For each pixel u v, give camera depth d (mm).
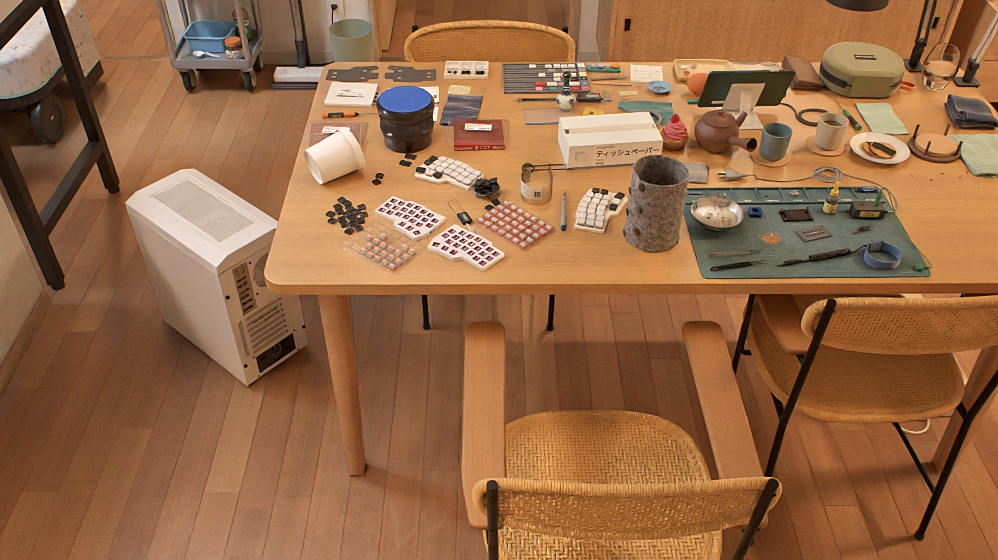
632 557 1596
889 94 2233
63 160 3300
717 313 2696
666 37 3373
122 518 2142
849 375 1931
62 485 2212
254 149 3363
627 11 3303
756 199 1903
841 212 1878
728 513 1360
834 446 2318
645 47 3400
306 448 2303
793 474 2250
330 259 1756
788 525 2137
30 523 2130
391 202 1885
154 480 2225
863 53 2275
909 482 2234
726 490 1286
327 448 2303
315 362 2533
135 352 2559
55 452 2289
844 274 1727
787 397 1875
